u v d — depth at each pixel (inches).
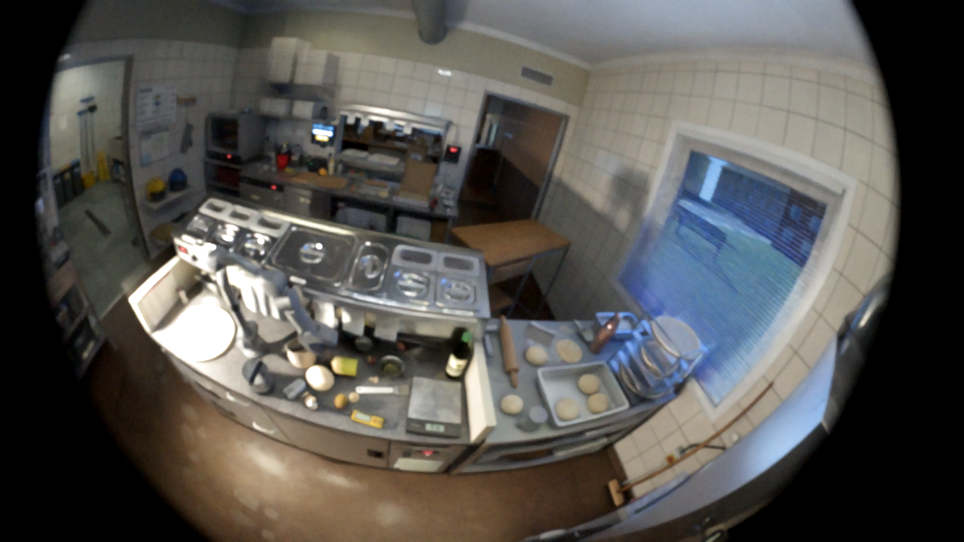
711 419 23.92
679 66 55.37
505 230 88.17
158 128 49.38
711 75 43.94
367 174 110.42
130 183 39.32
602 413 29.40
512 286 123.52
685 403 33.11
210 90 76.78
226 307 32.27
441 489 34.44
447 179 121.37
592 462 42.45
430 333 35.77
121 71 56.27
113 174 65.81
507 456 39.93
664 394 33.81
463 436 26.79
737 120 37.24
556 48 99.97
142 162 44.61
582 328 52.26
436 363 38.84
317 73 86.42
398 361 36.00
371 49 97.85
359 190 98.28
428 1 53.87
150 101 41.94
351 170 109.53
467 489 35.31
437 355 40.55
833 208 12.95
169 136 58.10
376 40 96.66
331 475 30.26
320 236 39.16
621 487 31.99
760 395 15.98
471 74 105.86
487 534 22.87
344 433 25.47
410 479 35.61
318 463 31.91
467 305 36.07
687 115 53.53
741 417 17.50
